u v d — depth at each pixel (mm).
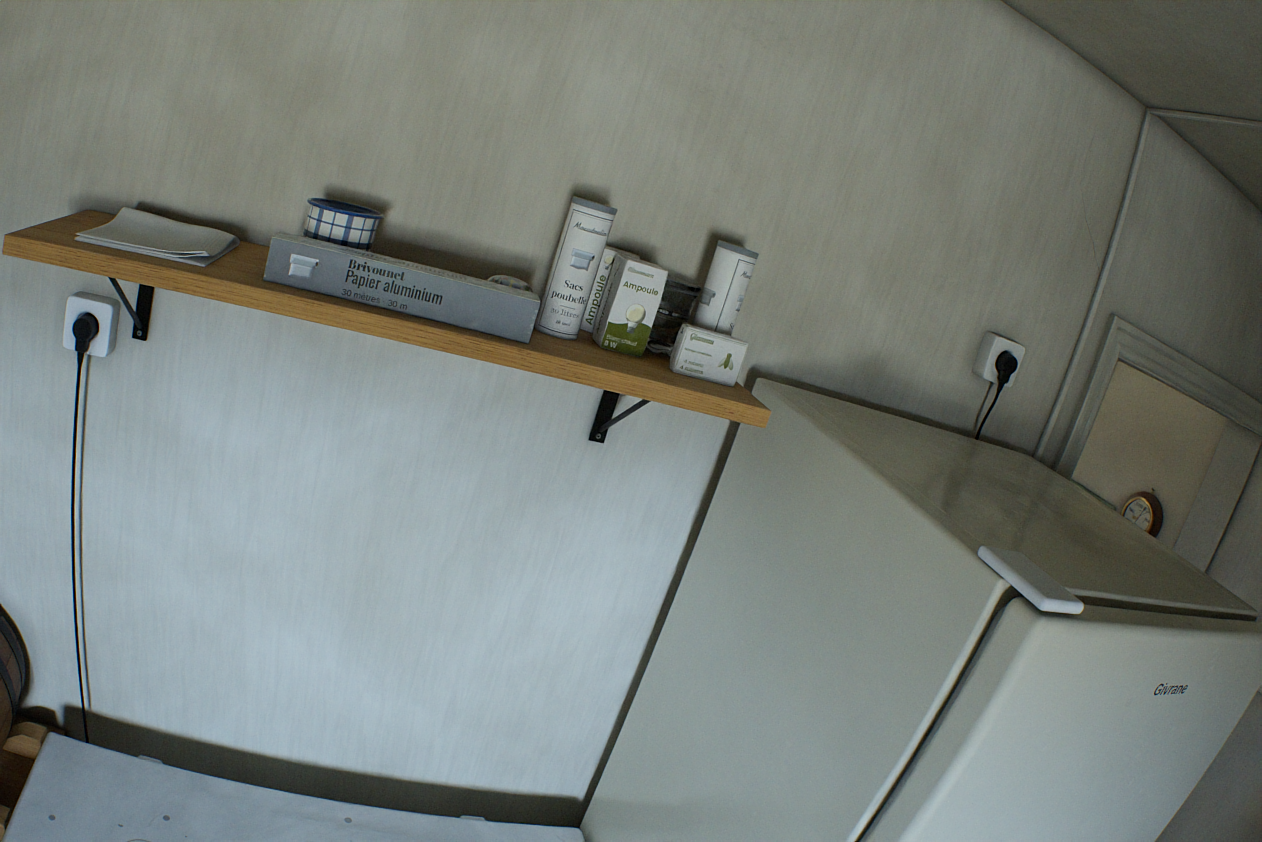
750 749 931
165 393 1035
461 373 1129
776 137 1104
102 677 1163
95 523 1072
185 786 1090
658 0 998
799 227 1161
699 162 1095
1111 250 1294
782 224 1154
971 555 664
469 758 1379
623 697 1399
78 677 1152
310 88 942
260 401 1075
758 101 1079
